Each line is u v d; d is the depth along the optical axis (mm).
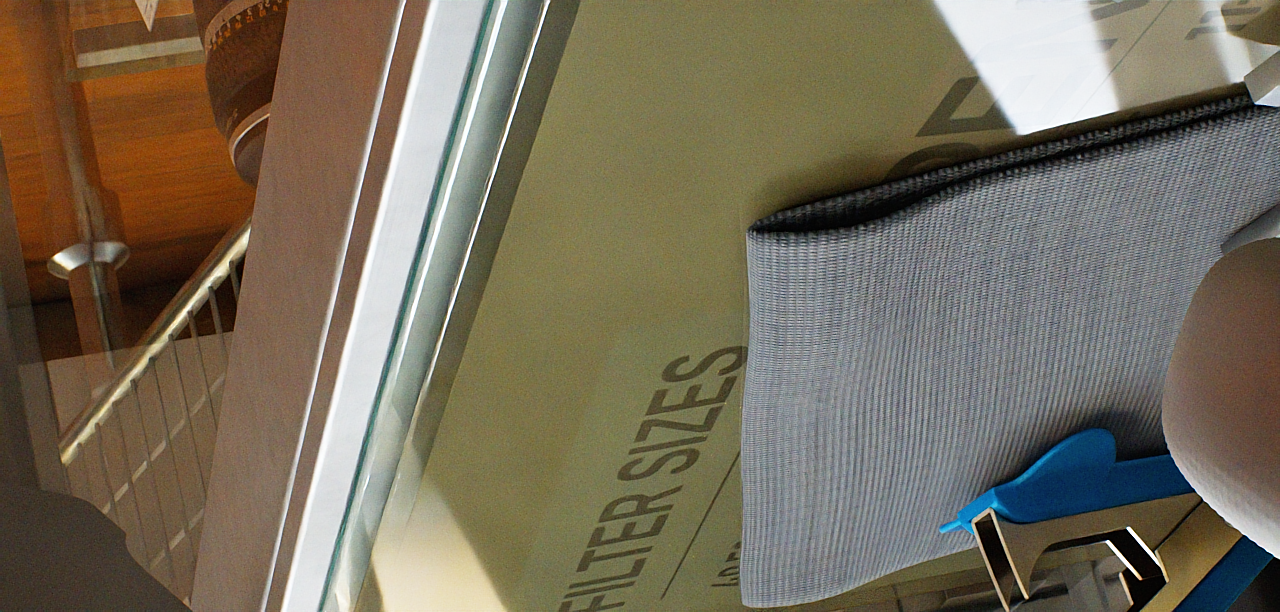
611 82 361
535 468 476
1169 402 225
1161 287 461
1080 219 428
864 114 387
